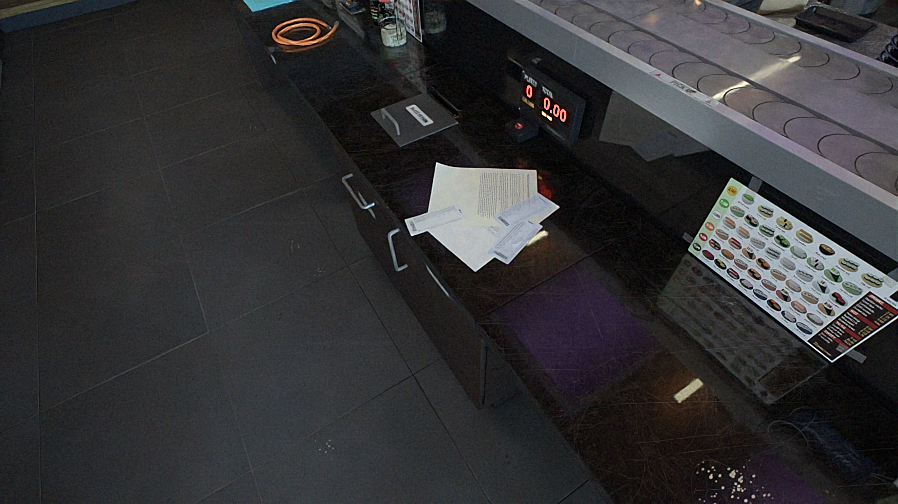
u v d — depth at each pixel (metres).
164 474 1.438
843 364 0.821
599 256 1.013
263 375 1.640
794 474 0.718
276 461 1.448
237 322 1.789
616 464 0.738
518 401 1.539
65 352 1.735
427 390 1.578
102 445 1.504
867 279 0.713
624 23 1.032
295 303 1.835
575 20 1.052
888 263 0.686
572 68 1.083
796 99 0.809
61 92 2.988
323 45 1.716
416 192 1.173
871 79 0.846
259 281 1.915
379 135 1.337
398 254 1.415
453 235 1.071
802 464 0.726
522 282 0.977
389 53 1.654
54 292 1.923
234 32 3.454
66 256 2.053
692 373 0.831
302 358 1.677
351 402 1.562
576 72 1.078
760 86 0.845
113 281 1.948
